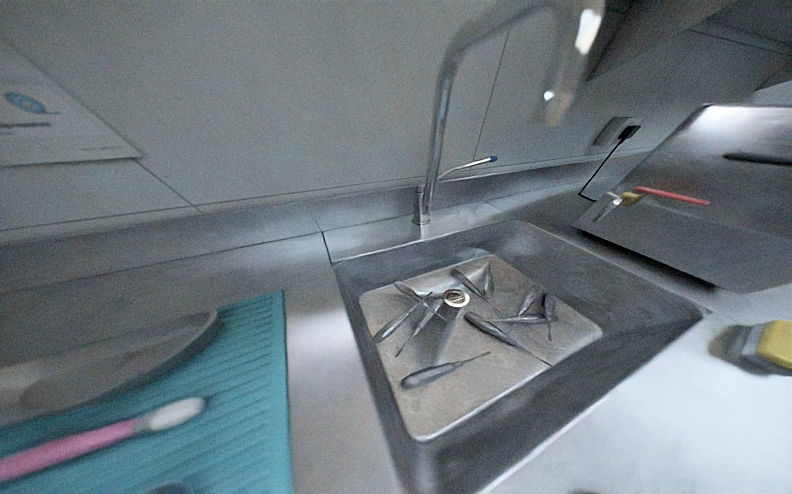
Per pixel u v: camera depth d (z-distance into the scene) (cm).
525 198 59.4
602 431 16.7
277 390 19.0
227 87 22.7
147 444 15.8
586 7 10.9
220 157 27.5
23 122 19.3
